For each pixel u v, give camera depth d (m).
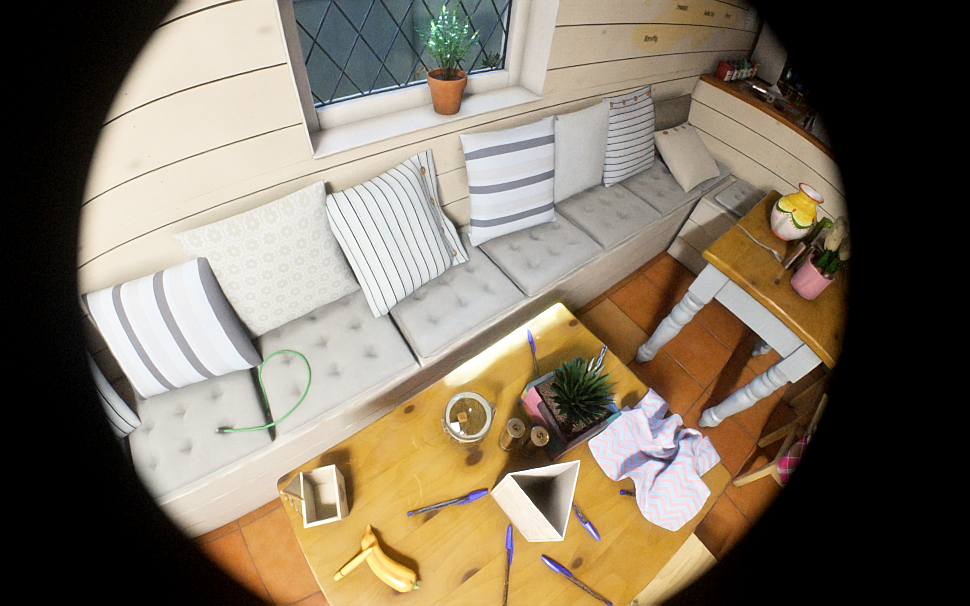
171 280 0.772
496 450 0.642
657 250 2.029
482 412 0.689
